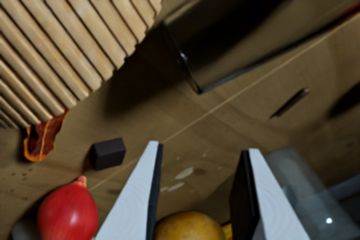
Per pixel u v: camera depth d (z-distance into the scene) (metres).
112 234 0.089
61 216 0.364
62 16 0.093
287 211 0.091
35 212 0.452
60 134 0.312
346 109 0.449
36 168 0.353
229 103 0.350
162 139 0.376
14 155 0.321
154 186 0.105
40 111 0.116
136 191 0.102
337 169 0.705
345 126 0.502
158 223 0.674
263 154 0.506
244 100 0.353
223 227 0.830
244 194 0.104
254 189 0.100
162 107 0.321
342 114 0.460
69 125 0.304
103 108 0.297
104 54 0.105
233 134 0.417
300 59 0.317
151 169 0.110
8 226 0.468
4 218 0.440
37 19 0.092
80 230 0.367
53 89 0.108
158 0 0.106
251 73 0.314
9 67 0.102
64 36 0.098
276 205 0.093
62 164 0.361
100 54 0.104
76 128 0.311
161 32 0.239
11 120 0.124
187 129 0.373
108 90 0.277
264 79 0.329
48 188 0.401
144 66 0.265
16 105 0.115
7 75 0.104
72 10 0.094
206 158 0.458
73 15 0.095
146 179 0.106
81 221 0.367
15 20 0.091
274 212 0.091
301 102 0.394
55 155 0.341
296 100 0.372
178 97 0.314
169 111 0.331
